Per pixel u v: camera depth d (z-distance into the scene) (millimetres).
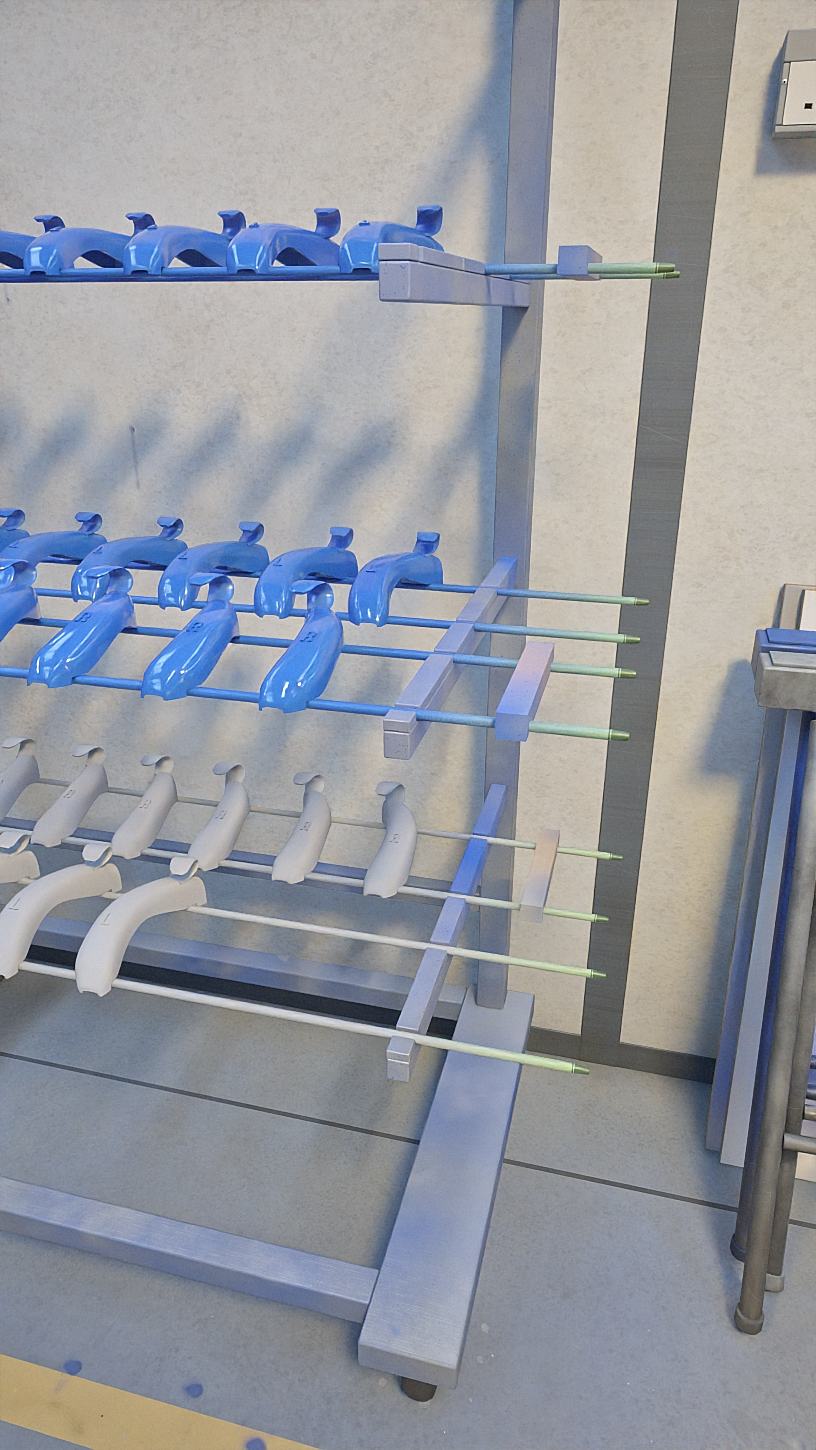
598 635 844
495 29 1001
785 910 1101
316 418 1210
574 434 1138
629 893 1356
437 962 887
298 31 1048
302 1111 1400
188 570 946
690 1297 1136
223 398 1231
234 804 1097
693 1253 1189
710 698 1220
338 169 1092
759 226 1009
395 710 677
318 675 701
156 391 1251
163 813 1105
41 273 846
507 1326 1103
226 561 1003
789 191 990
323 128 1079
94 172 1163
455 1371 904
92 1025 1568
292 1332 1096
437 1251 1013
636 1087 1444
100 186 1167
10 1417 1011
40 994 1639
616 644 1224
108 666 1438
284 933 1553
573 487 1162
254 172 1116
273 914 1543
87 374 1266
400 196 1086
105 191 1168
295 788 1437
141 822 1082
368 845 1443
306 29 1046
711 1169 1306
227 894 1552
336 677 1346
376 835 1432
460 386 1150
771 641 1063
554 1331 1098
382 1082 1453
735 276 1032
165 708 1441
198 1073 1469
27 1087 1442
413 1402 1026
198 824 1511
